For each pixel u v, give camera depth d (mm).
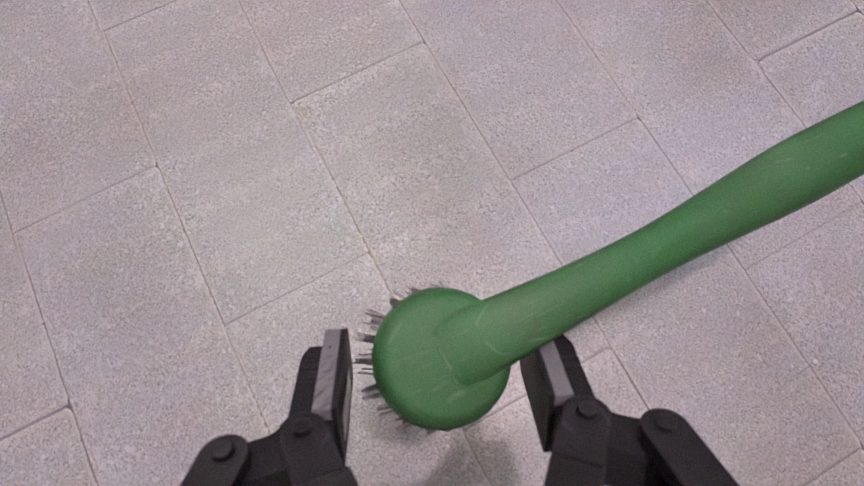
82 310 356
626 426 144
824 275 362
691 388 342
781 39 413
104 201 377
